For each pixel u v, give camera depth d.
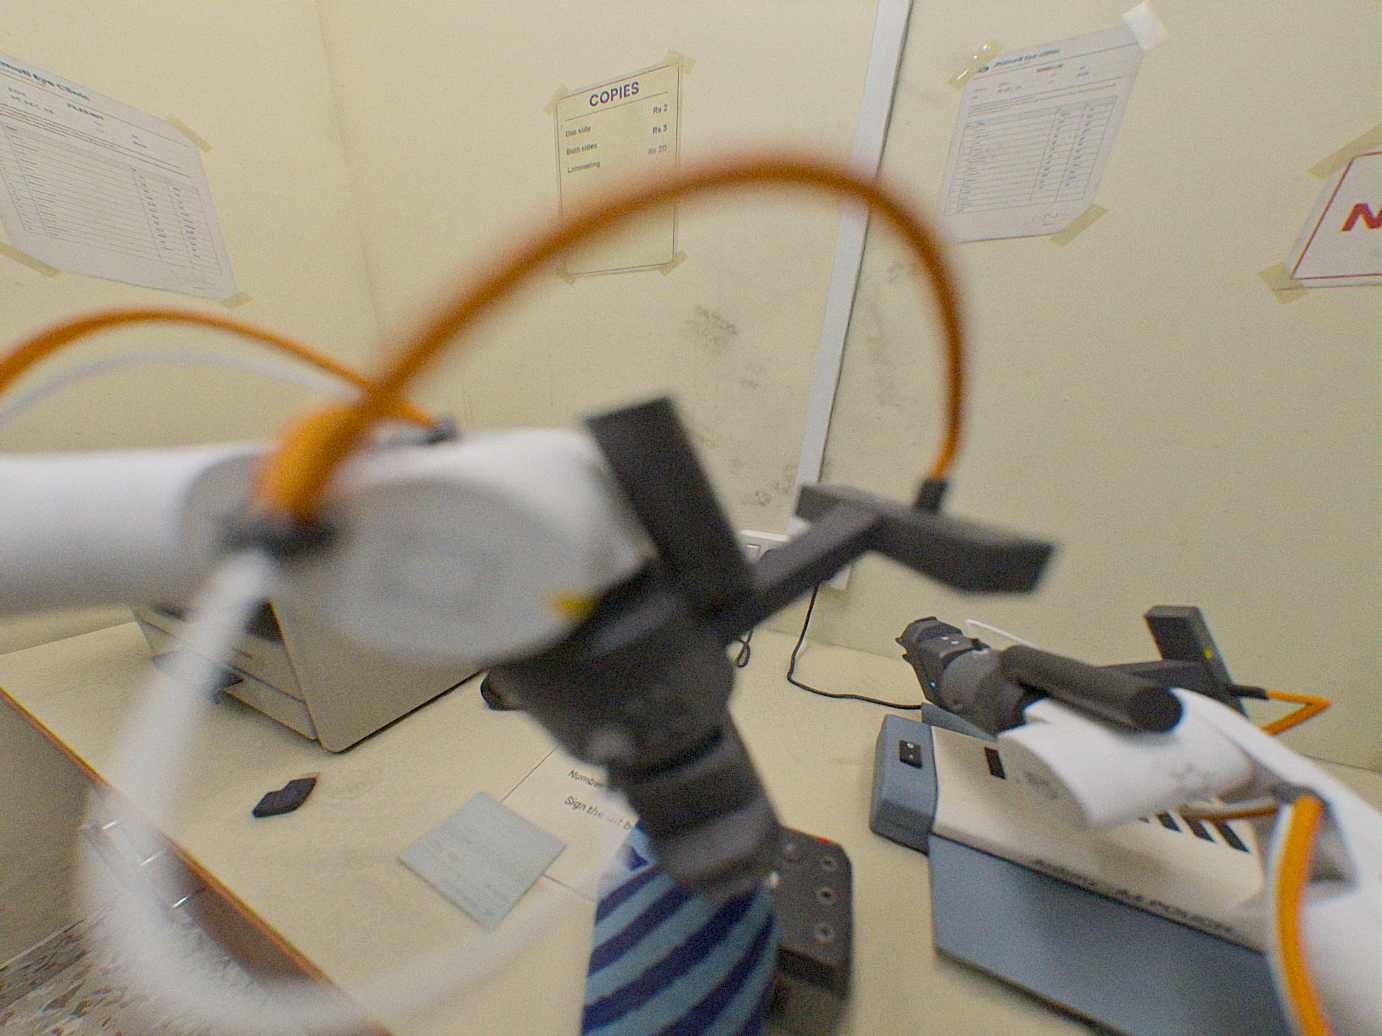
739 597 0.178
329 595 0.095
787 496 0.685
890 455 0.606
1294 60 0.375
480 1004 0.273
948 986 0.293
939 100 0.470
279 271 0.771
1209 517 0.494
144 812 0.051
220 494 0.128
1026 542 0.130
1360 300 0.402
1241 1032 0.256
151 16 0.596
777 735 0.517
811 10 0.487
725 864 0.160
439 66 0.682
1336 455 0.440
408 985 0.060
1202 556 0.507
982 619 0.629
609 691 0.139
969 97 0.460
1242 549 0.491
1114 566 0.545
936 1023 0.274
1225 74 0.391
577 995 0.279
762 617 0.179
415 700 0.519
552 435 0.171
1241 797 0.247
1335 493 0.449
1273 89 0.384
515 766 0.454
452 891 0.333
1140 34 0.402
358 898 0.327
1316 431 0.440
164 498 0.116
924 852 0.384
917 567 0.151
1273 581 0.490
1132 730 0.251
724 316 0.634
